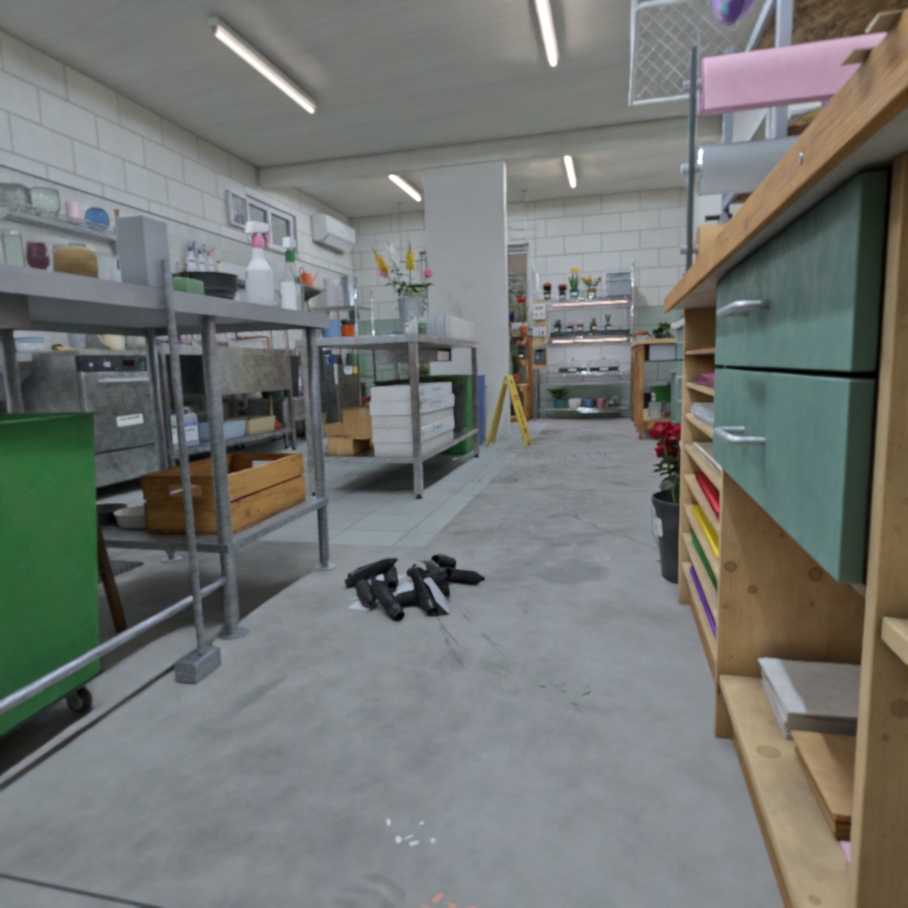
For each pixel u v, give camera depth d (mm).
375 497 3516
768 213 579
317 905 852
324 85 4477
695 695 1351
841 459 488
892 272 443
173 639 1720
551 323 8020
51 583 1222
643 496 3324
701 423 1488
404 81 4454
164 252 1404
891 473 456
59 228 4010
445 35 3850
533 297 7557
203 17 3573
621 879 879
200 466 2070
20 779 1140
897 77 316
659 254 7598
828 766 839
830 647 1124
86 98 4219
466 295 5931
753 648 1156
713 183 1584
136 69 4156
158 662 1585
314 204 7441
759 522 1123
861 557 489
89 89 4243
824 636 1124
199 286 1560
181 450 1433
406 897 860
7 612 1131
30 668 1185
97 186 4314
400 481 3982
